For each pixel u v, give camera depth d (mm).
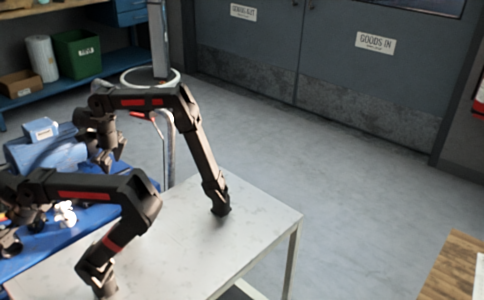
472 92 2531
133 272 1103
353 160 2954
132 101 1110
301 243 2232
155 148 3009
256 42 3630
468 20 2494
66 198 851
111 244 900
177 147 3030
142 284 1070
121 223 855
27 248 1162
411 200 2581
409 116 2995
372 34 2918
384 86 3025
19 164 1286
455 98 2613
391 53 2884
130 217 818
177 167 2810
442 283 980
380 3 2804
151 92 1095
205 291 1058
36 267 1107
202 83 4059
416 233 2327
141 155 2923
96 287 982
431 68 2753
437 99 2814
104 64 3938
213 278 1094
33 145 1322
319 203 2528
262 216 1311
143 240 1205
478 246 1089
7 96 3246
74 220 1240
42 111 3449
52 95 3719
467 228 2376
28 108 3487
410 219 2428
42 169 884
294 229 1315
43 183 846
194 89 3930
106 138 1192
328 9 3055
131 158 2887
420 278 2051
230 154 2971
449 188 2702
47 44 3388
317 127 3359
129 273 1100
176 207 1335
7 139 3051
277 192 2608
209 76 4211
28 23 3535
